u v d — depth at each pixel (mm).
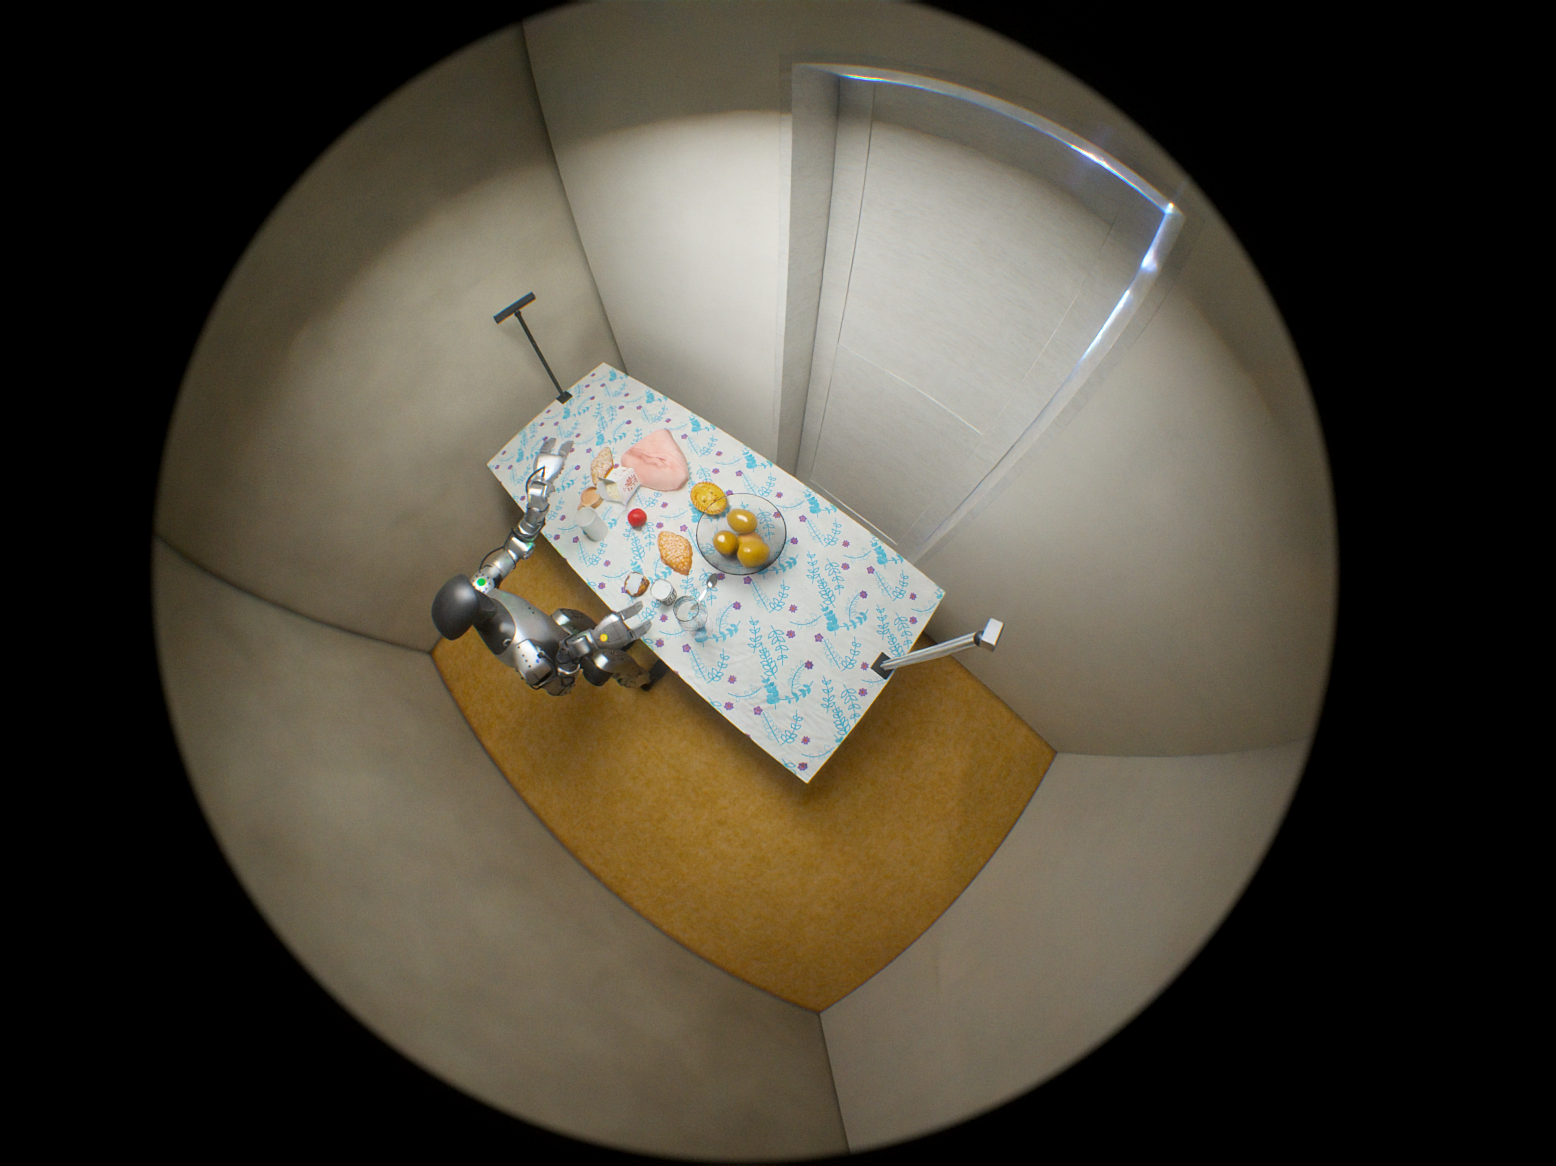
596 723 1718
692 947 1255
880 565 1100
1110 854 640
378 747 907
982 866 1323
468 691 1769
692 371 1472
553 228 921
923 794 1528
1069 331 479
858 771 1599
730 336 1125
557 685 841
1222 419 184
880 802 1534
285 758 368
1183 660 510
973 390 839
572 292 1255
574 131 485
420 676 1581
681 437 1289
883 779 1575
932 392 957
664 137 474
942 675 1736
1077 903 589
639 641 1861
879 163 438
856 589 1077
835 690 982
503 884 910
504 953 573
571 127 465
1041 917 695
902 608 1052
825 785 1585
